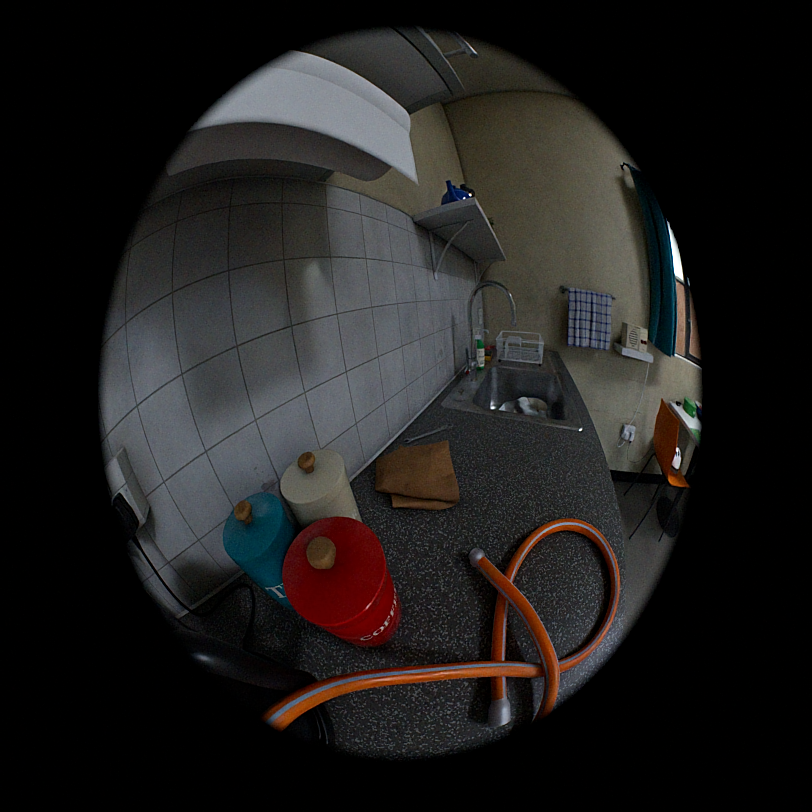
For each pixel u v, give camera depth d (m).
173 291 0.096
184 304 0.118
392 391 0.513
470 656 0.102
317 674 0.083
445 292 0.736
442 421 0.577
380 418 0.483
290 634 0.124
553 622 0.089
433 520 0.300
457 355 0.893
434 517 0.305
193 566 0.102
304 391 0.310
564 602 0.102
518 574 0.175
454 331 0.841
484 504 0.303
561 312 0.949
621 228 0.340
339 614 0.090
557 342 1.033
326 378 0.346
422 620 0.159
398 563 0.240
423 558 0.242
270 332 0.246
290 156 0.078
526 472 0.334
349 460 0.409
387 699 0.065
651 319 0.352
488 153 0.774
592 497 0.208
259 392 0.241
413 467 0.357
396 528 0.297
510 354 1.023
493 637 0.109
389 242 0.439
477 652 0.104
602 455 0.269
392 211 0.430
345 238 0.331
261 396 0.244
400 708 0.053
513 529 0.241
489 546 0.232
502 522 0.260
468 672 0.070
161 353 0.095
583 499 0.218
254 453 0.236
